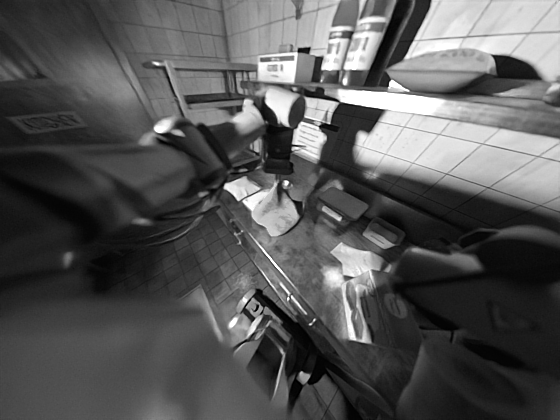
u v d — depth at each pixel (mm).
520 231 102
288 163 437
